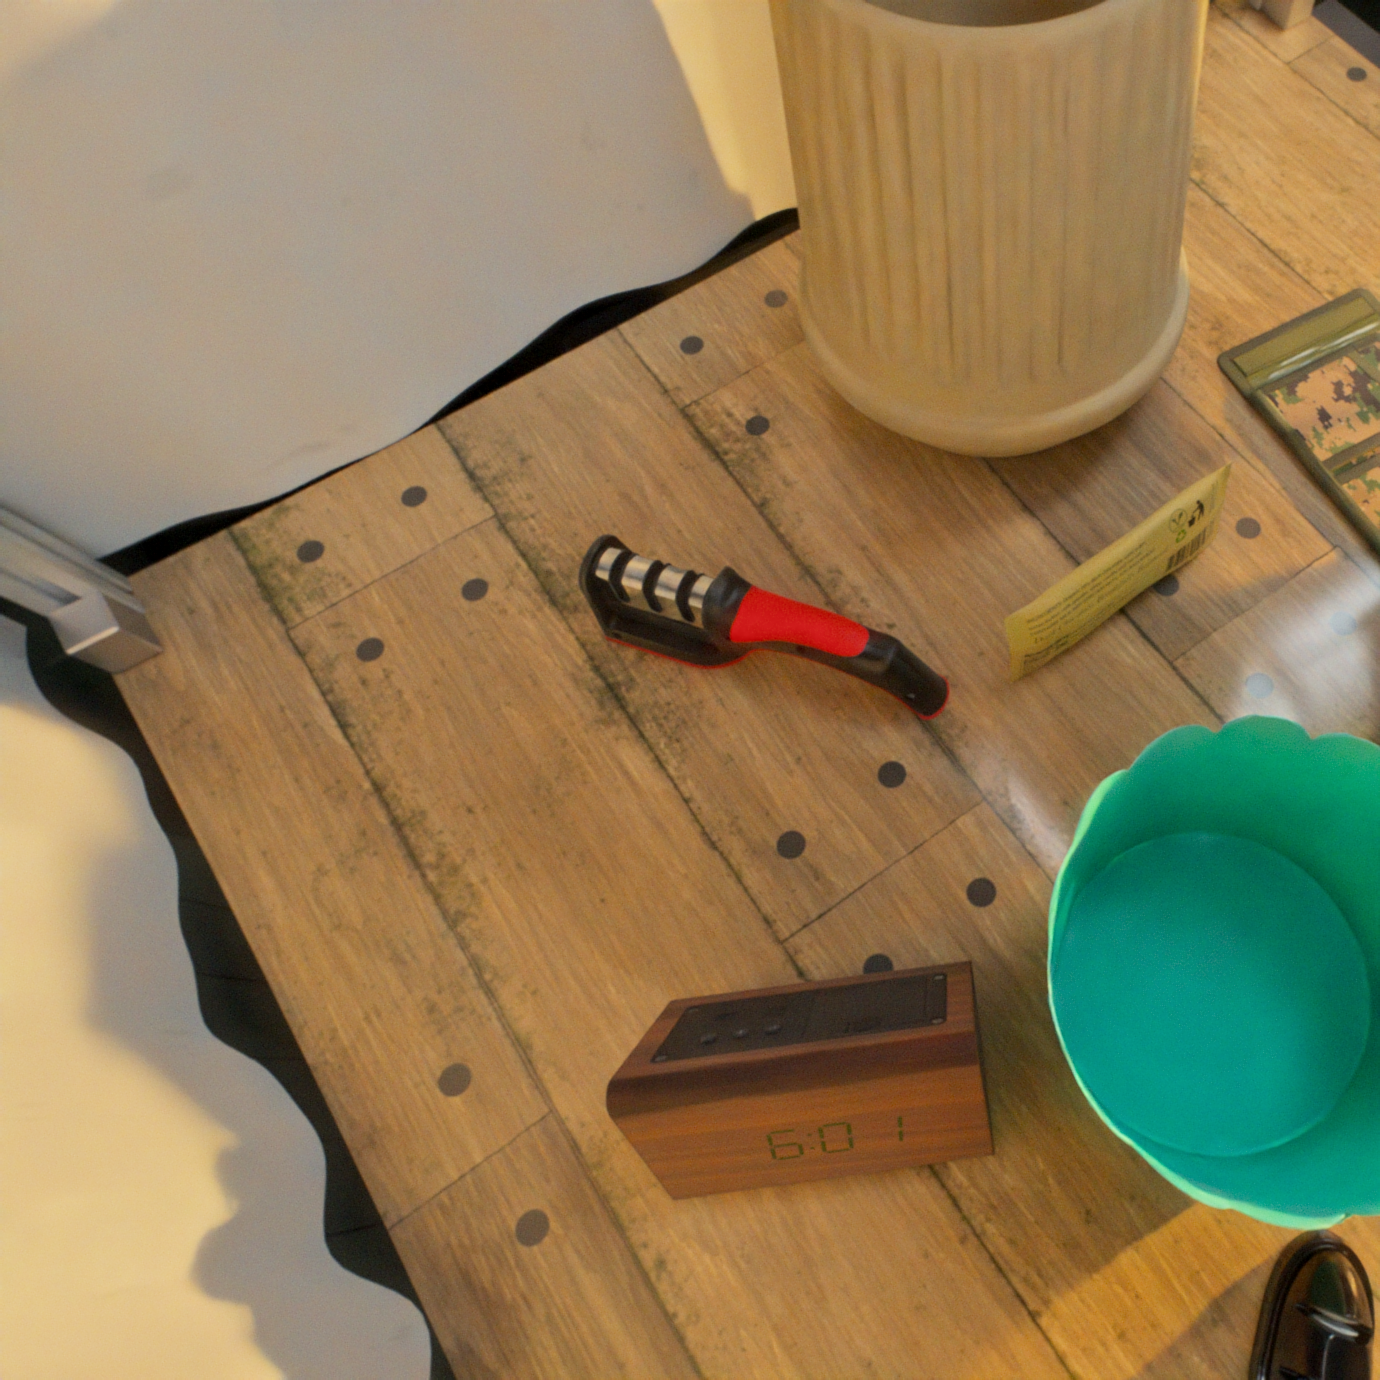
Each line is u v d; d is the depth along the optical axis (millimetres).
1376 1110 389
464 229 508
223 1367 318
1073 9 470
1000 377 464
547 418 560
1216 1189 340
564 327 1132
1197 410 563
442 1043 438
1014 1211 415
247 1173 379
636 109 506
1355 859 424
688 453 552
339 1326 365
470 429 557
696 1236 411
